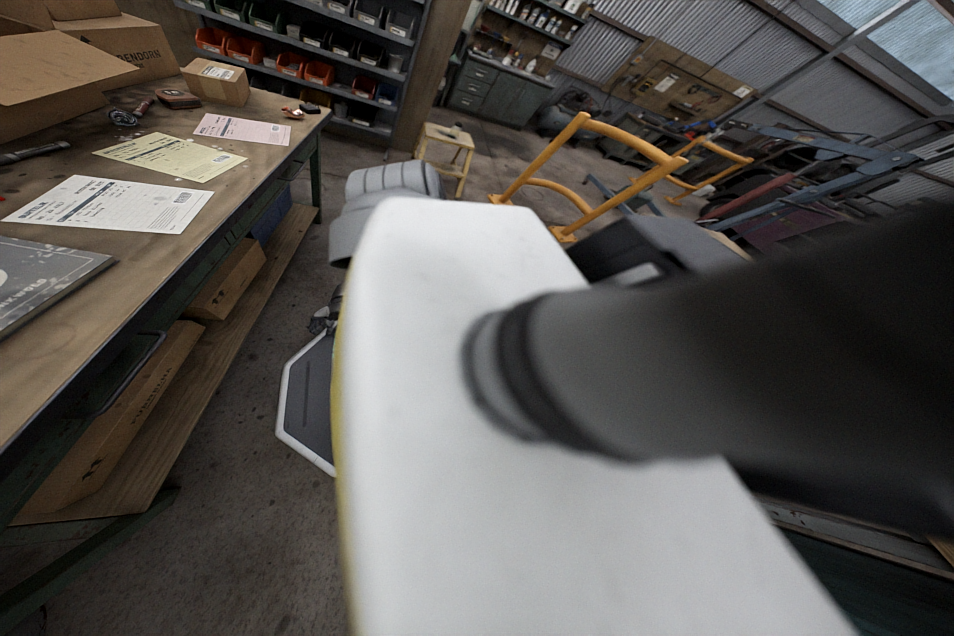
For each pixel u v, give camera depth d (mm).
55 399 272
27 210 391
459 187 2195
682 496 100
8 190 404
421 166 261
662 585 80
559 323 72
